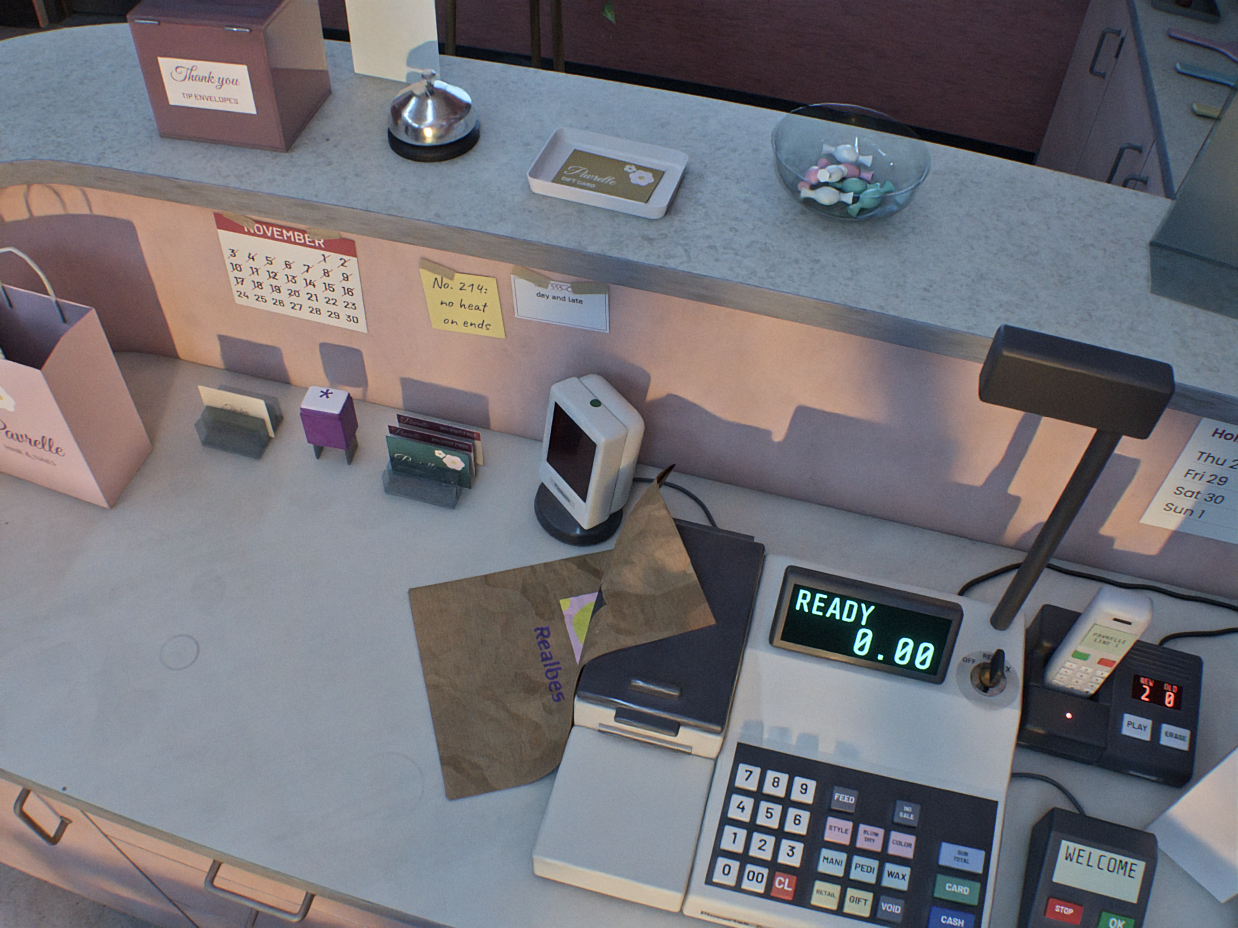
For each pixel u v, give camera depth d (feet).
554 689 3.172
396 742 3.052
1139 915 2.635
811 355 3.139
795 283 2.846
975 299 2.837
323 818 2.899
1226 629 3.331
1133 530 3.316
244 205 3.083
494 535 3.513
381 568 3.419
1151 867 2.675
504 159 3.149
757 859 2.699
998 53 8.162
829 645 2.905
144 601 3.306
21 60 3.517
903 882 2.627
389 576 3.401
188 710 3.081
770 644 2.943
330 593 3.354
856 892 2.617
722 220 3.000
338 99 3.338
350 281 3.403
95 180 3.157
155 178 3.088
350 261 3.335
